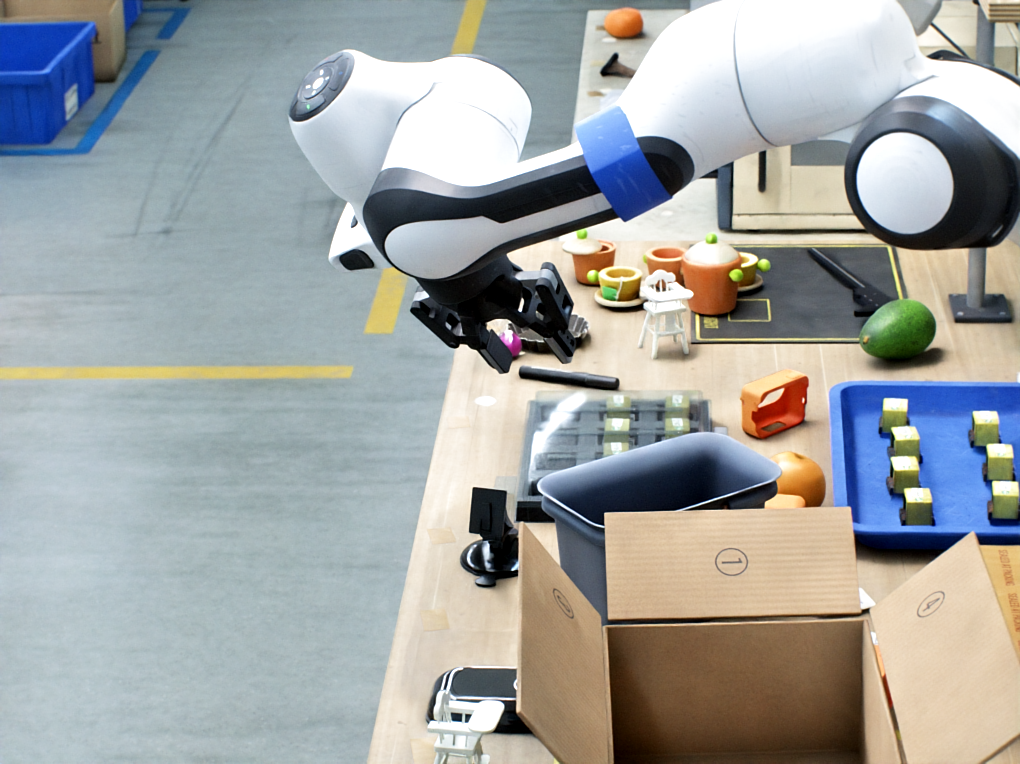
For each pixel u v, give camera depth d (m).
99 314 5.317
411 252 1.823
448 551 2.462
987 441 2.621
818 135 1.740
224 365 5.031
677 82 1.738
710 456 2.360
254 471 4.557
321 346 5.109
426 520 2.528
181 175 6.186
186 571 4.194
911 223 1.633
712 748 2.079
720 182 3.405
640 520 2.096
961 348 2.904
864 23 1.685
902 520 2.455
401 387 4.899
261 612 4.052
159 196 6.040
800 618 2.312
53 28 6.850
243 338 5.163
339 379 4.945
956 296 3.035
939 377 2.827
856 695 2.058
